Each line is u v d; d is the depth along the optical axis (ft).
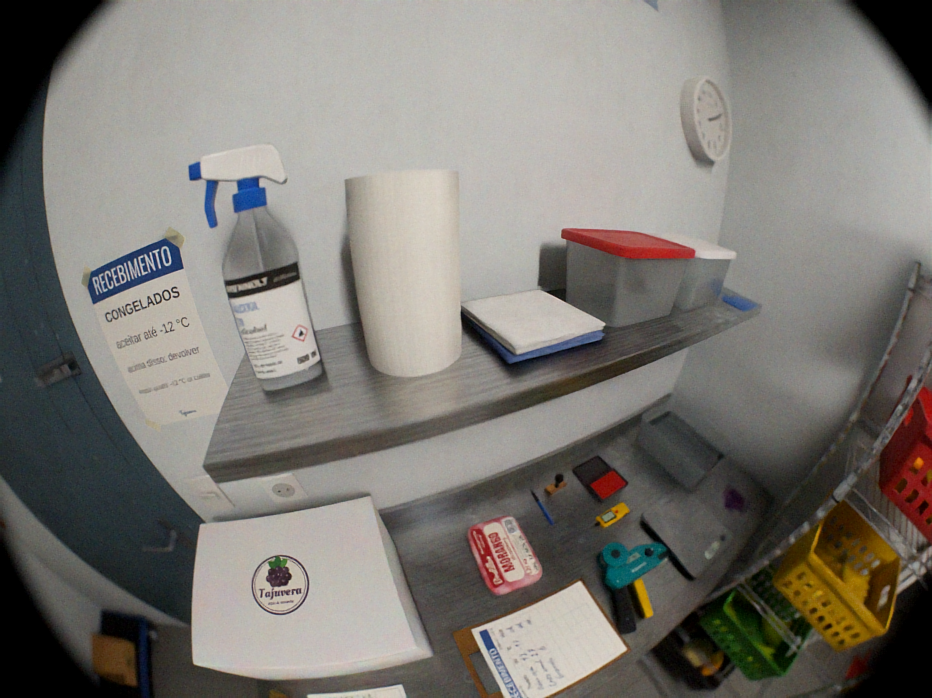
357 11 0.676
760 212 1.884
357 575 1.221
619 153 1.536
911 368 0.657
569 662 1.223
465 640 1.419
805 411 1.764
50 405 0.552
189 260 0.911
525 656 1.298
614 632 1.366
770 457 2.143
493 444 2.317
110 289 0.711
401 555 2.004
